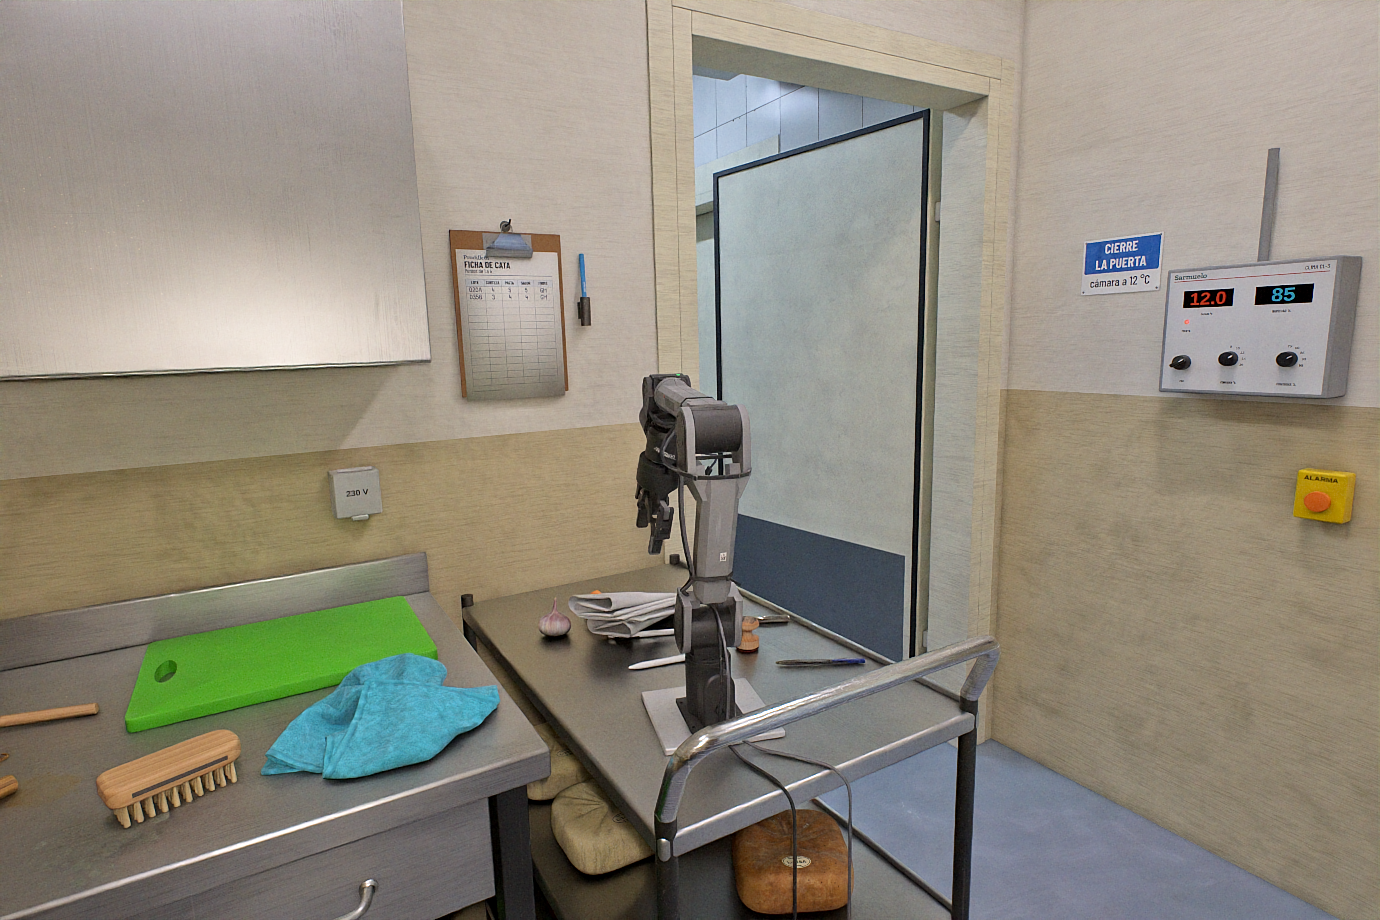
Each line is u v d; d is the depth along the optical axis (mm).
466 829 890
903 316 2513
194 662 1129
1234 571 1843
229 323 1038
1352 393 1609
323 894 815
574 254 1569
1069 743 2285
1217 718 1913
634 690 1126
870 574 2763
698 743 749
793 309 2911
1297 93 1636
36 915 663
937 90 2062
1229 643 1870
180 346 1013
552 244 1533
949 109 2240
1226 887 1838
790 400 2984
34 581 1187
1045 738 2356
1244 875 1876
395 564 1444
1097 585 2153
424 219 1410
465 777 851
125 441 1223
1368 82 1533
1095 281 2062
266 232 1046
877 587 2744
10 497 1159
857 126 2769
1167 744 2029
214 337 1031
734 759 935
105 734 962
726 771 909
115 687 1096
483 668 1125
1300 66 1626
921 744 984
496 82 1444
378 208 1114
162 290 994
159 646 1194
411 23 1355
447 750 901
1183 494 1926
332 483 1339
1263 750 1830
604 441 1661
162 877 709
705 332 4129
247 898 776
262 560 1347
